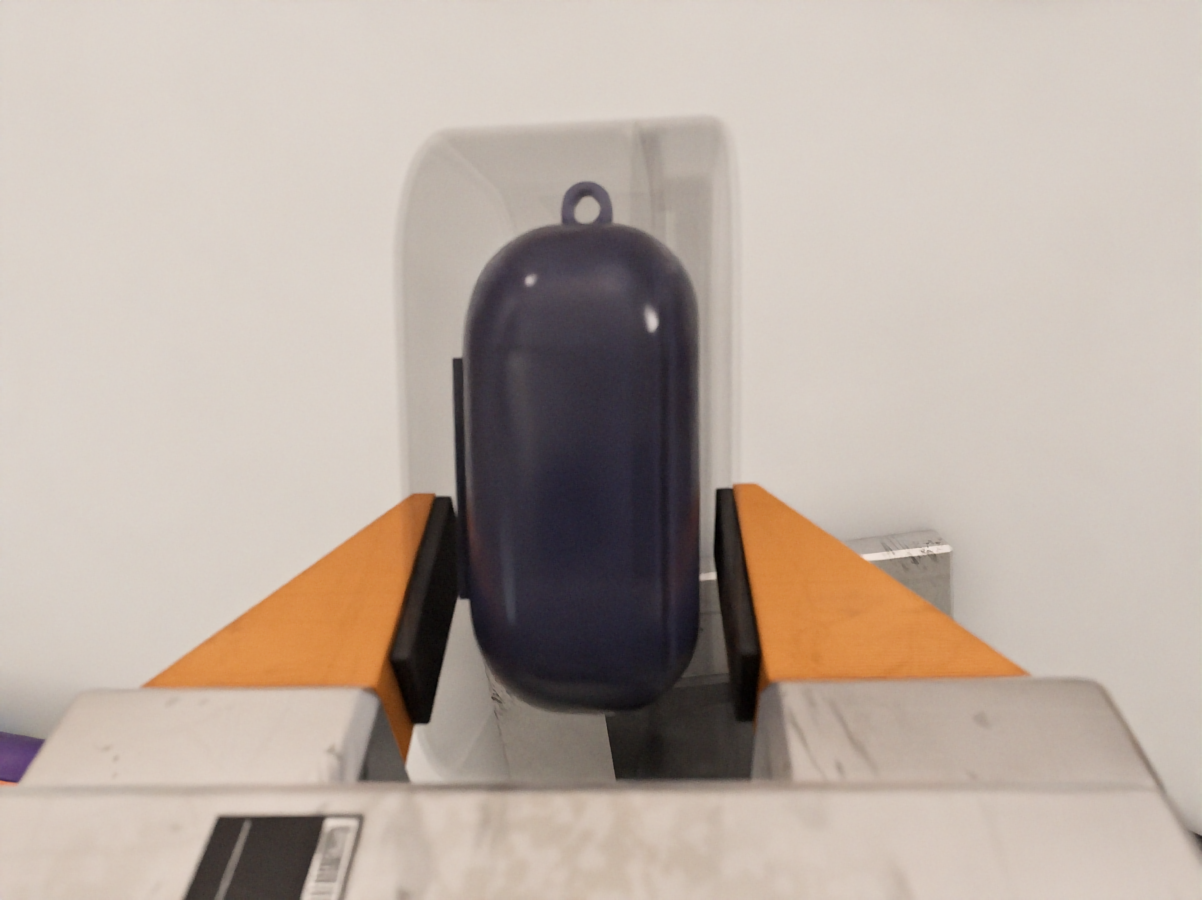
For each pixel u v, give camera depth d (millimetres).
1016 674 69
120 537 266
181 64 221
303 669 74
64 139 228
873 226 227
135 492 260
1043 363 237
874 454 247
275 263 236
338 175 228
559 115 221
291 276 237
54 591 273
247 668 75
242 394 249
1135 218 223
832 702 66
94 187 232
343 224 232
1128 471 245
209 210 232
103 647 279
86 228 235
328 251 235
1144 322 232
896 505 252
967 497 250
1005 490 249
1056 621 262
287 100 223
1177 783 279
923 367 238
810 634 74
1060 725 63
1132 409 240
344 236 233
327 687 71
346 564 86
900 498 251
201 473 258
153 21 218
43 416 254
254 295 239
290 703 69
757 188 225
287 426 252
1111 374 237
